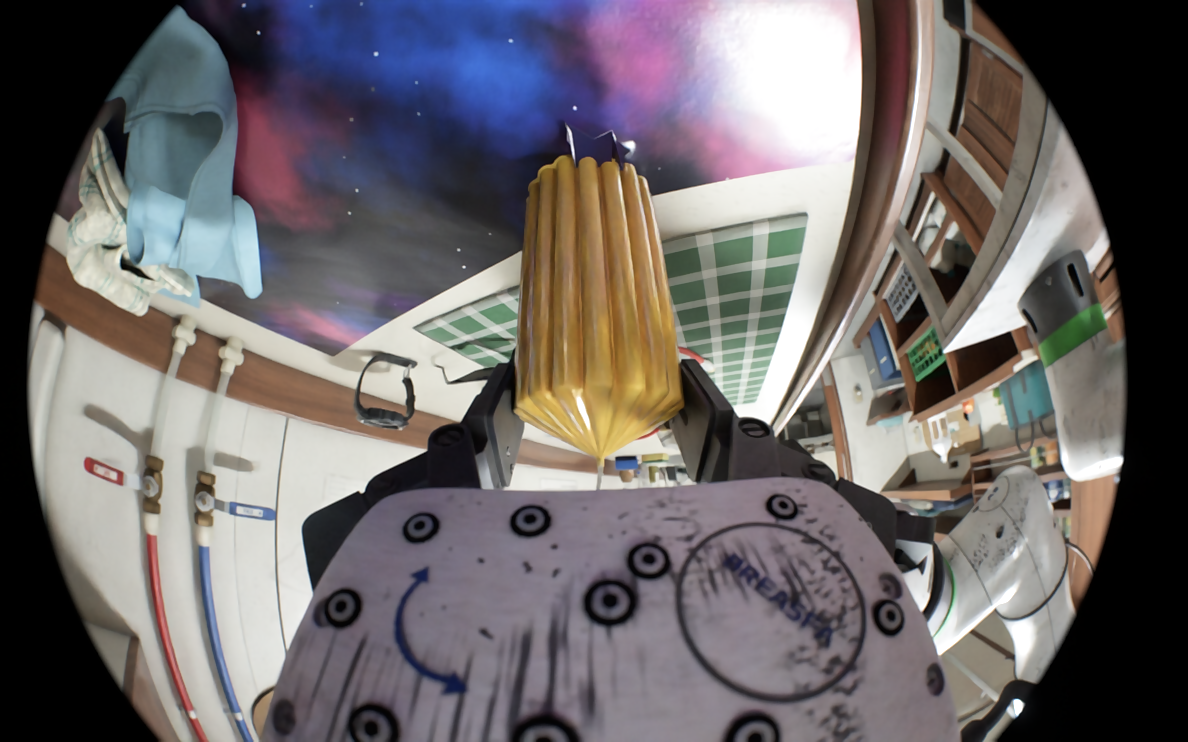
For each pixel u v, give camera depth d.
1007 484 0.091
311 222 0.134
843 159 0.099
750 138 0.104
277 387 0.310
